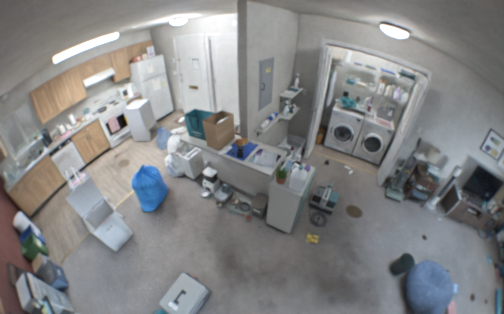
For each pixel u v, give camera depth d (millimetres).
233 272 1884
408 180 2712
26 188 1673
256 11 1403
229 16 2677
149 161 3285
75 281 1379
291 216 1989
